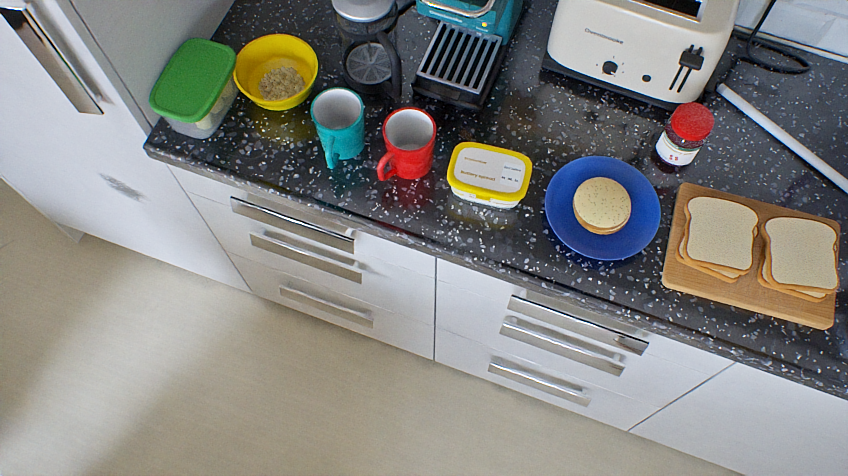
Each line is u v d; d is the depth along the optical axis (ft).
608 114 3.882
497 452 6.032
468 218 3.607
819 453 4.422
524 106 3.892
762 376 3.660
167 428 6.054
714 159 3.780
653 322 3.406
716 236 3.443
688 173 3.742
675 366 3.978
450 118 3.850
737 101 3.881
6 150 4.891
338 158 3.646
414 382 6.260
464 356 5.379
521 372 4.988
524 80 3.962
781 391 3.747
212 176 3.747
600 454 6.044
